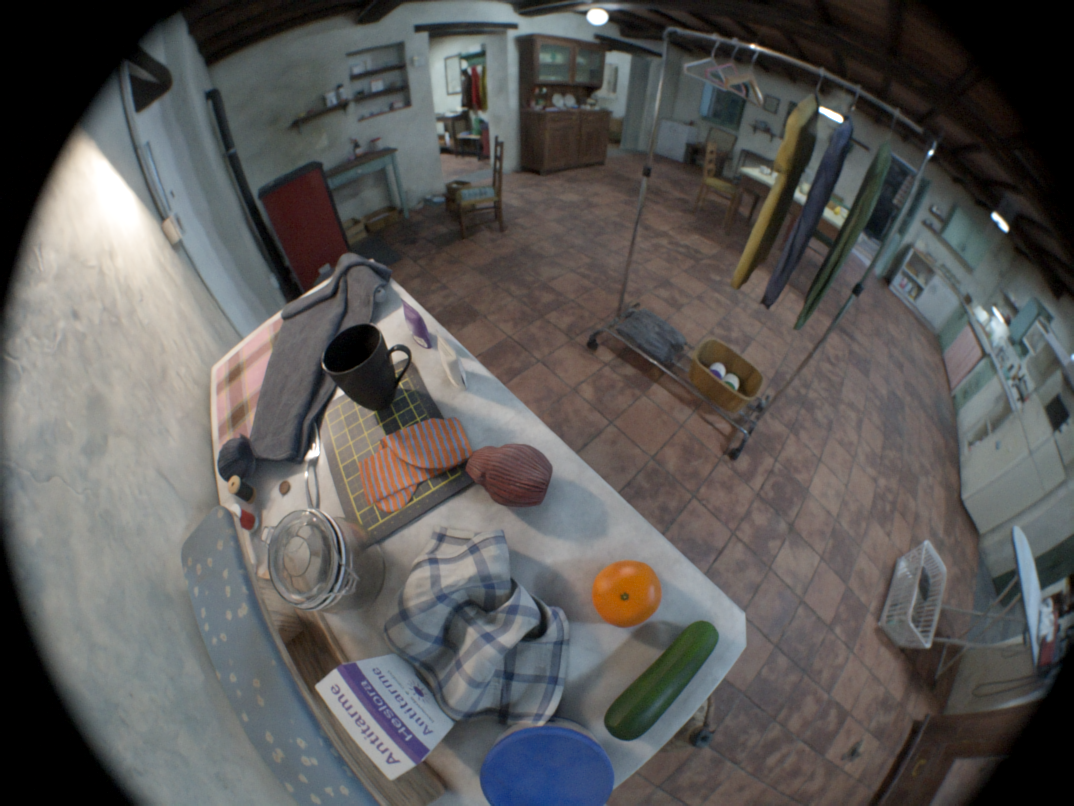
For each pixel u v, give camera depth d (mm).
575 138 3160
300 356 474
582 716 243
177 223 344
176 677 88
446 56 2823
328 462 375
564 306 1913
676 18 1477
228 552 195
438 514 353
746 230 2919
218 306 663
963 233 1313
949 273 1976
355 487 360
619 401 1553
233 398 428
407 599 250
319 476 367
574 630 293
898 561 1044
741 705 829
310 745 121
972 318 1518
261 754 98
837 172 423
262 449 367
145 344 241
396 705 176
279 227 1408
